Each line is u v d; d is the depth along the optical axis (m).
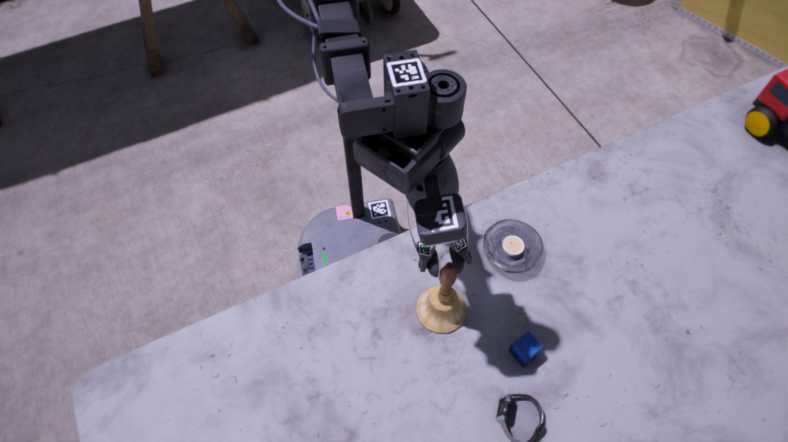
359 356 0.841
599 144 2.014
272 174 1.924
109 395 0.805
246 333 0.858
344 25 0.522
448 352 0.846
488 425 0.789
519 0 2.439
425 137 0.516
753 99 1.133
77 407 0.796
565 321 0.874
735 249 0.945
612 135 2.034
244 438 0.777
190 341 0.850
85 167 1.933
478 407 0.803
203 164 1.944
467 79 2.177
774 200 1.000
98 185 1.893
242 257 1.752
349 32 0.518
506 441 0.778
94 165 1.938
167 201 1.861
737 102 1.128
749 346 0.854
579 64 2.229
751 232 0.964
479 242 0.948
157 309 1.656
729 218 0.979
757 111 1.045
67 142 1.991
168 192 1.880
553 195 1.001
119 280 1.705
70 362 1.568
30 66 2.195
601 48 2.281
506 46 2.280
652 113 2.094
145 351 0.841
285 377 0.823
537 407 0.795
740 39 2.290
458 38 2.303
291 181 1.909
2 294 1.676
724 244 0.950
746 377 0.829
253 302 0.885
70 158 1.953
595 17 2.385
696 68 2.226
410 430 0.785
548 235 0.956
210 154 1.968
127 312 1.650
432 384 0.820
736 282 0.912
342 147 1.990
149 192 1.879
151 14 1.959
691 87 2.169
